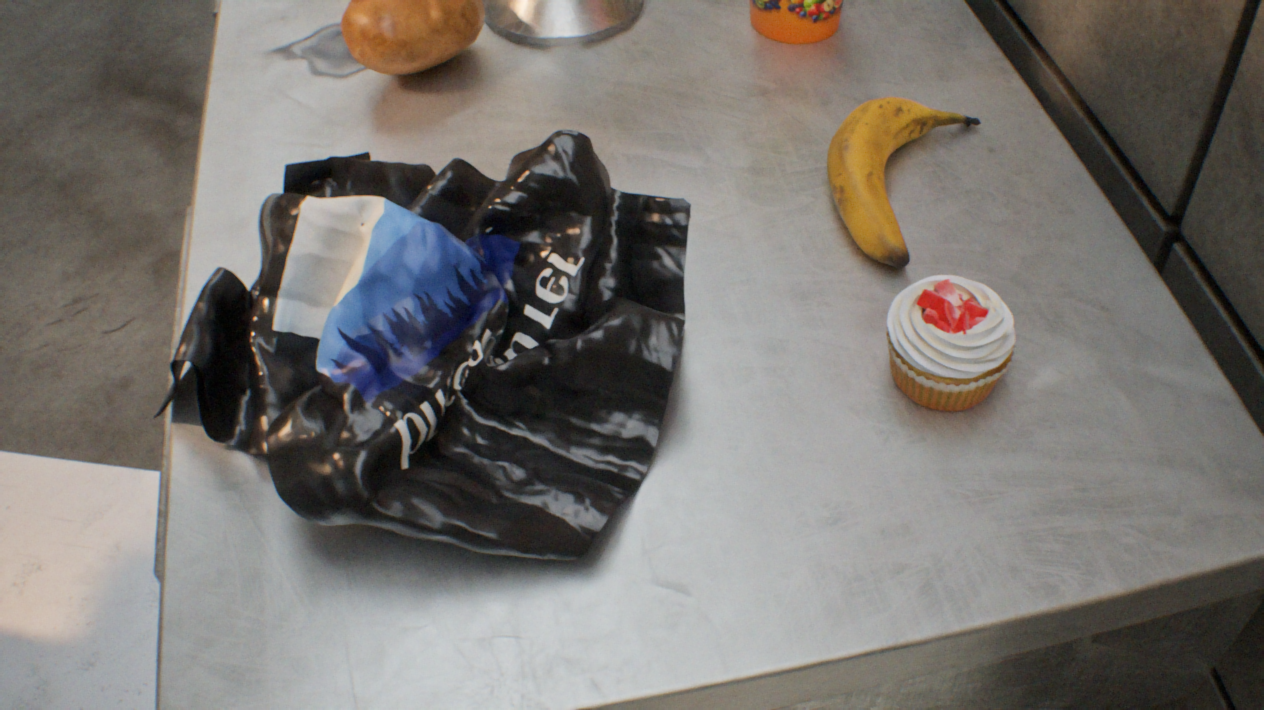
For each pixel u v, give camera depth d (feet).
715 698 1.674
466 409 1.913
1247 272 2.040
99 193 6.468
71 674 2.252
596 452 1.903
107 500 2.547
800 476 1.883
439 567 1.772
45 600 2.368
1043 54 2.718
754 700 1.707
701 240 2.253
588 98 2.561
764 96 2.564
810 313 2.123
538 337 1.993
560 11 2.674
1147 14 2.212
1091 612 1.750
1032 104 2.553
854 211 2.199
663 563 1.777
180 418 1.966
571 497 1.781
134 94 7.122
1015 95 2.575
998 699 1.946
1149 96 2.265
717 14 2.790
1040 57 2.709
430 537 1.699
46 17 7.830
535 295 2.005
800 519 1.828
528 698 1.628
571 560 1.781
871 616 1.712
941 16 2.793
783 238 2.256
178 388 2.011
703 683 1.645
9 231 6.266
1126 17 2.291
